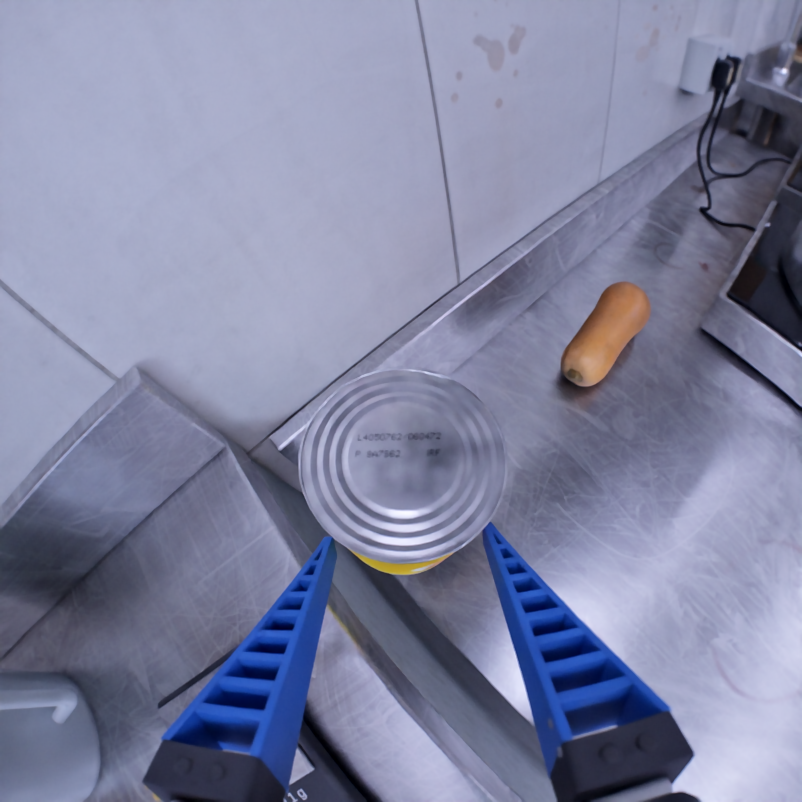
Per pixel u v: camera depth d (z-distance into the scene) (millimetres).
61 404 159
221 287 192
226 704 82
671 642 229
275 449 314
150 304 168
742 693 188
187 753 58
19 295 117
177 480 232
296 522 262
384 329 311
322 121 165
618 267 426
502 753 184
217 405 242
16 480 157
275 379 265
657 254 426
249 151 153
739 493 270
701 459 295
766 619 211
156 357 189
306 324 253
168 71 105
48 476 157
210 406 239
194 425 216
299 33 125
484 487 131
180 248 162
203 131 132
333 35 134
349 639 174
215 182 153
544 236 348
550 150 292
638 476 304
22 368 133
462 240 301
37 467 159
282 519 237
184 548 215
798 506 245
